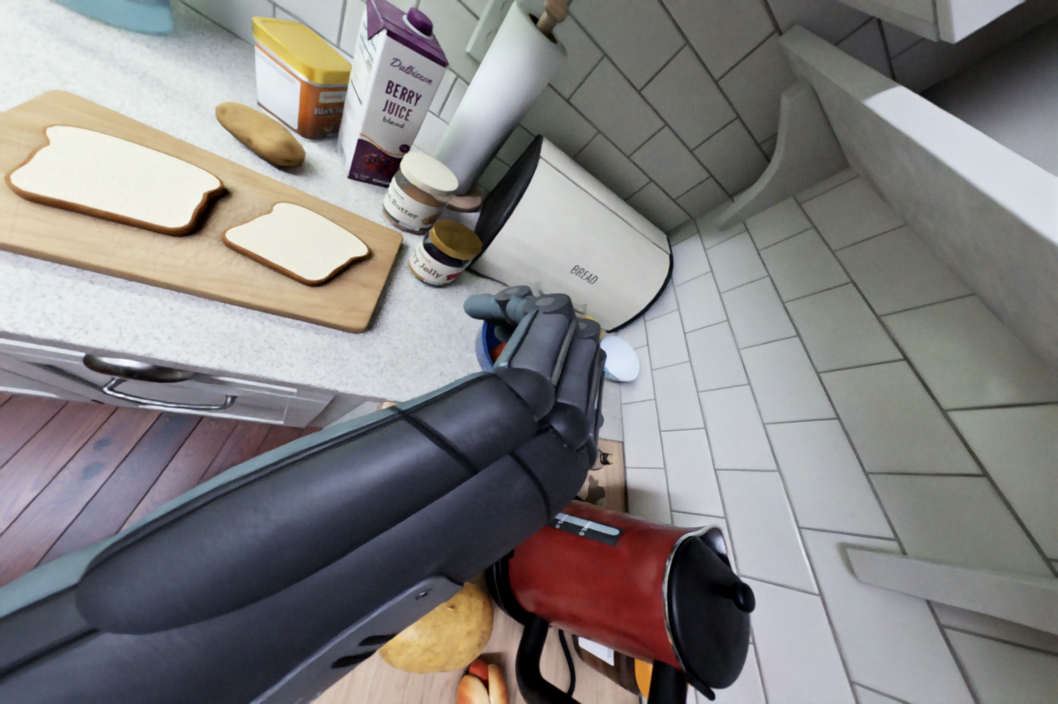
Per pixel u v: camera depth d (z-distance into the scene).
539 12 0.402
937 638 0.264
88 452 0.754
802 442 0.388
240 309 0.318
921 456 0.312
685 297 0.627
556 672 0.355
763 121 0.506
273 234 0.334
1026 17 0.386
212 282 0.295
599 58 0.445
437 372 0.421
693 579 0.241
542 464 0.072
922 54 0.419
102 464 0.759
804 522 0.356
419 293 0.455
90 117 0.291
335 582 0.053
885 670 0.276
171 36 0.391
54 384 0.530
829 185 0.500
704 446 0.476
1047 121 0.350
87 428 0.768
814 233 0.486
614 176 0.614
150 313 0.277
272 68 0.374
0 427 0.698
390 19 0.309
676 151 0.561
